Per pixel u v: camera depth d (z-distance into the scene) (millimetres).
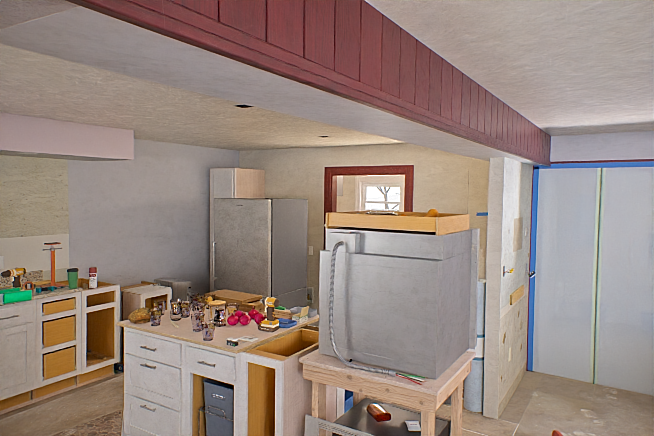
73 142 4293
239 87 1361
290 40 1161
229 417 2996
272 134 4970
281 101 1562
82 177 5085
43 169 4755
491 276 3966
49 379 4259
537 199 4959
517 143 3498
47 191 4794
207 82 1305
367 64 1499
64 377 4369
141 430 3312
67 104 3400
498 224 3920
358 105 1617
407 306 2434
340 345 2651
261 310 3673
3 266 4493
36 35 938
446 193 5474
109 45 989
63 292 4291
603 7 1535
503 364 4122
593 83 2572
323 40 1283
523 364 4934
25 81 2699
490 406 4018
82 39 954
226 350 2859
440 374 2424
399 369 2470
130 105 3385
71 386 4507
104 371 4778
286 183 6646
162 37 929
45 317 4204
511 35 1796
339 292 2641
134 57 1073
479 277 5319
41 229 4761
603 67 2251
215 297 3866
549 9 1547
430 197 5574
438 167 5510
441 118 2081
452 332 2569
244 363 2829
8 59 2247
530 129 3907
